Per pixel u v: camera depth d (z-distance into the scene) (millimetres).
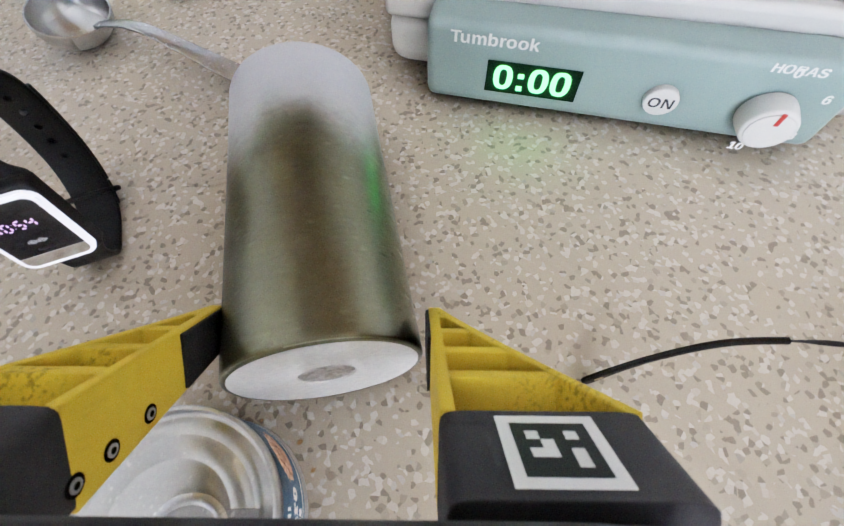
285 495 139
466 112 261
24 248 176
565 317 195
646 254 209
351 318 127
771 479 161
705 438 168
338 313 127
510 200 228
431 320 136
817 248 208
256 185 153
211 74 287
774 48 197
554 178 234
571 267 207
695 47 201
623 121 253
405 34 256
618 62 213
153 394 112
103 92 281
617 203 224
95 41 290
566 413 81
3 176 158
